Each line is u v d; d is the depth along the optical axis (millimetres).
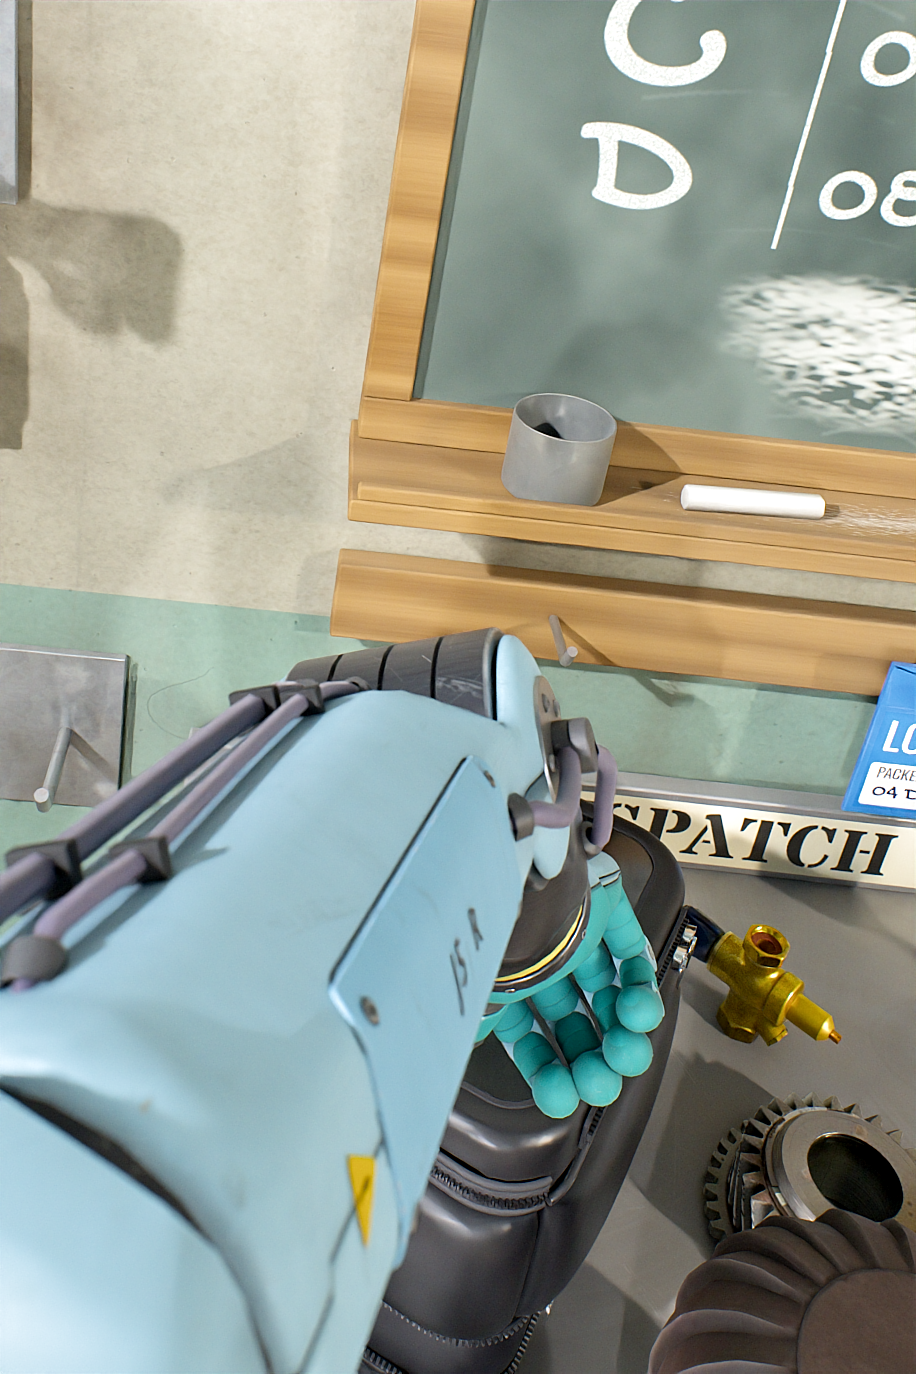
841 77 782
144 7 790
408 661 395
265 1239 161
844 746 1036
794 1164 793
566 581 953
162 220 849
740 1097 890
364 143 825
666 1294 778
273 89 811
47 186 840
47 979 188
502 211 821
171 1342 139
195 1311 142
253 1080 182
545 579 952
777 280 839
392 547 959
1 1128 149
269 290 870
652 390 875
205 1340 142
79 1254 140
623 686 1013
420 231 819
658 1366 589
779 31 771
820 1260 583
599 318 852
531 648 968
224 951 204
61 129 823
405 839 271
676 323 853
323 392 903
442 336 859
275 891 227
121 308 877
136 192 841
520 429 829
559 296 846
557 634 932
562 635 932
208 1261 146
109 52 802
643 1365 745
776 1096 894
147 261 862
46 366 897
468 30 765
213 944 204
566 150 803
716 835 1038
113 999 181
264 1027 194
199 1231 157
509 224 824
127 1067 169
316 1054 195
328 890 237
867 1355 549
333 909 232
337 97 812
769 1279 576
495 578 946
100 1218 145
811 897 1046
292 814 255
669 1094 885
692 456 888
